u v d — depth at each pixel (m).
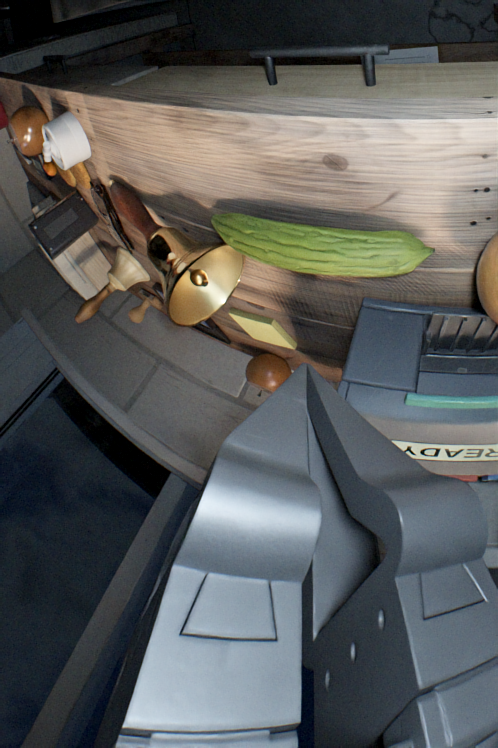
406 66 0.341
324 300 0.241
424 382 0.139
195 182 0.226
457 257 0.195
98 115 0.240
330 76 0.324
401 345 0.172
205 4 1.201
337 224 0.204
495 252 0.142
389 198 0.189
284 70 0.358
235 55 0.895
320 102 0.207
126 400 0.188
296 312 0.260
